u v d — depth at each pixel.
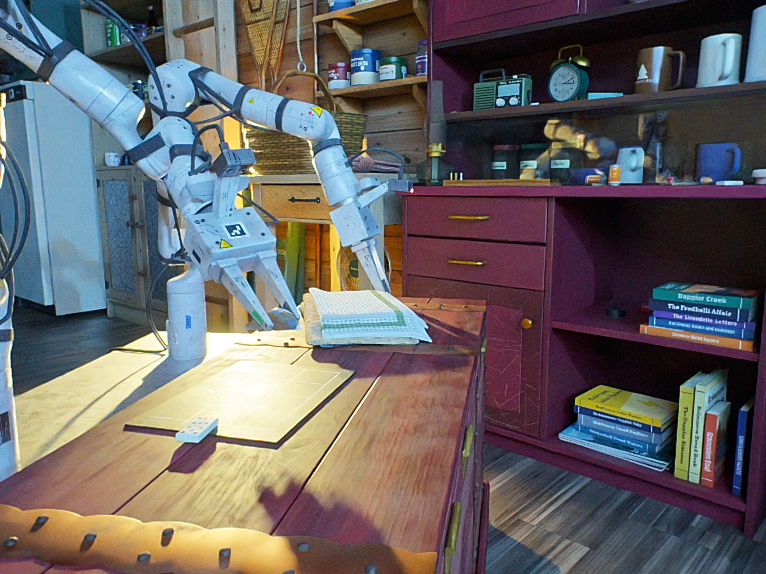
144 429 0.647
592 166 1.905
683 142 1.725
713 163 1.488
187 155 0.941
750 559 1.290
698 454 1.438
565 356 1.711
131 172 3.193
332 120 1.286
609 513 1.459
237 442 0.612
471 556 0.927
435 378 0.806
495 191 1.653
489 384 1.767
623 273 1.882
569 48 1.903
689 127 1.711
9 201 3.626
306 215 2.129
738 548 1.327
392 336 0.969
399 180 1.229
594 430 1.660
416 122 2.354
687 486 1.436
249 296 0.826
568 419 1.769
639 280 1.853
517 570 1.248
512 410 1.726
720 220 1.688
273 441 0.608
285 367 0.850
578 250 1.700
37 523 0.470
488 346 1.753
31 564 0.423
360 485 0.524
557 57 1.938
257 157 2.241
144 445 0.608
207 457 0.580
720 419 1.421
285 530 0.458
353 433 0.632
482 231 1.721
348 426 0.650
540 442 1.681
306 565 0.414
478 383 1.017
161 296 3.161
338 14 2.331
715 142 1.673
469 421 0.787
